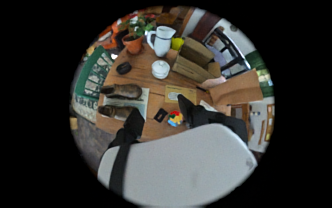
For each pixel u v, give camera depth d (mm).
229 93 290
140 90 271
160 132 318
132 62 294
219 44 908
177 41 862
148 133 301
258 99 122
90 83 639
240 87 211
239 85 210
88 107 626
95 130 668
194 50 303
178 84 364
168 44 247
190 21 548
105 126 234
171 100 345
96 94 712
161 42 224
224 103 343
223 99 342
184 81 377
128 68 267
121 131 52
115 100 255
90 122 627
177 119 271
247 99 184
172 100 346
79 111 491
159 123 320
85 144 467
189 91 380
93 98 241
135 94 257
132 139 60
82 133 480
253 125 653
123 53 274
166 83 345
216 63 316
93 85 676
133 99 284
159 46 248
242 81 183
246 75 148
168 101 340
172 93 348
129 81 288
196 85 402
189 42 259
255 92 133
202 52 299
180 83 369
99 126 219
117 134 50
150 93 317
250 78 135
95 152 569
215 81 470
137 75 302
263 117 426
